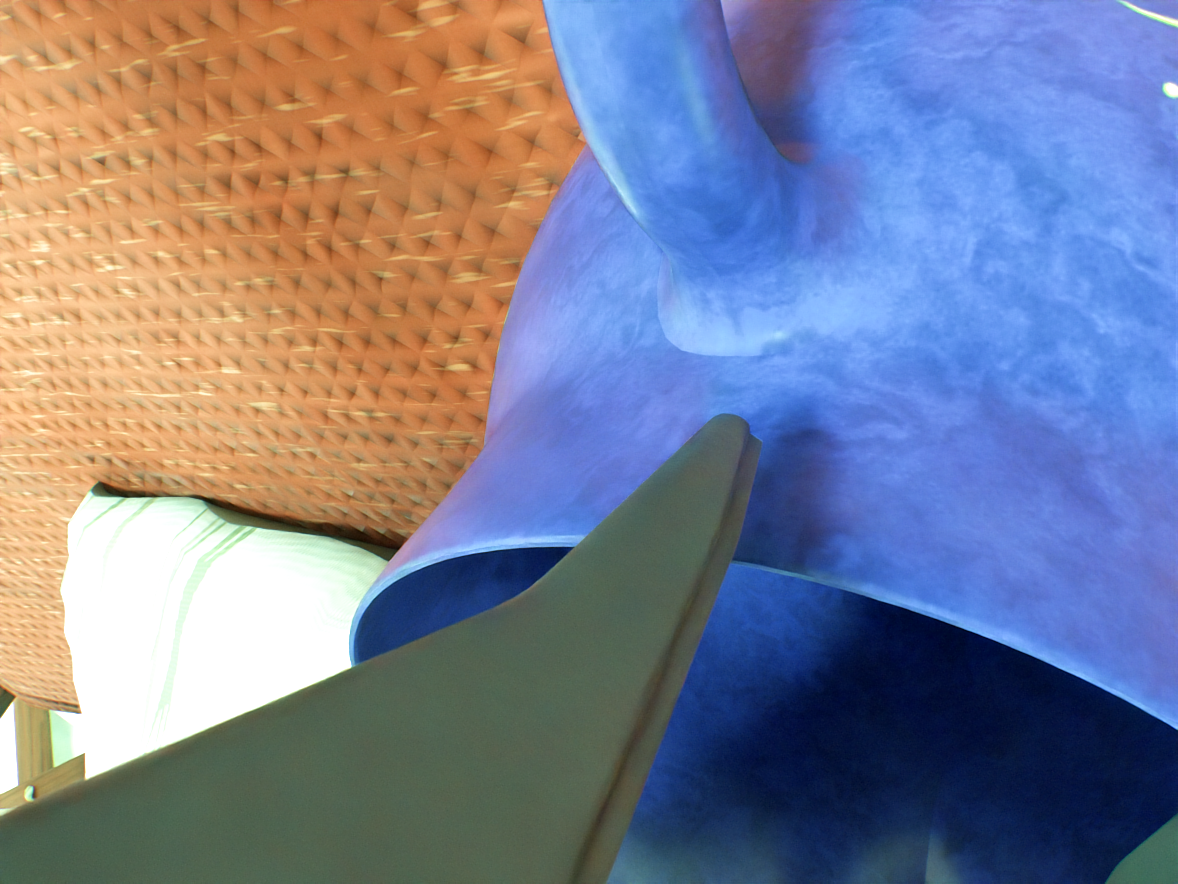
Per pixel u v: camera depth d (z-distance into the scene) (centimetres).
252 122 24.9
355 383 31.3
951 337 9.2
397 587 11.8
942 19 10.8
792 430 8.7
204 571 36.4
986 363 9.1
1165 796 13.7
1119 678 7.5
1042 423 8.8
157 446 40.3
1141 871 7.4
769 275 9.2
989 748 16.2
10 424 43.5
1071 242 9.4
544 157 22.5
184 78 24.8
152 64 24.9
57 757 147.9
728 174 8.2
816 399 9.0
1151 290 9.4
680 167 8.1
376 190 24.9
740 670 17.3
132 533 40.3
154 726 36.2
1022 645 7.4
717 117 7.9
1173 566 8.4
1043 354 9.1
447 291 26.7
